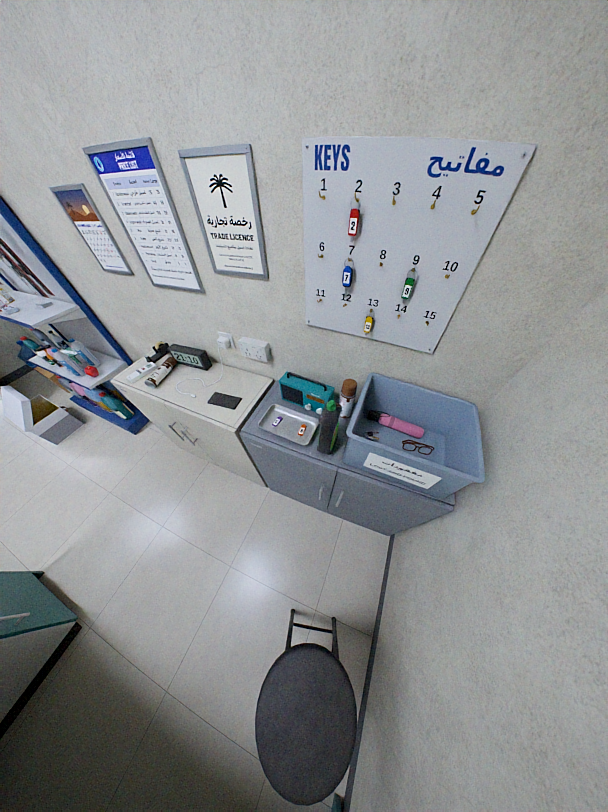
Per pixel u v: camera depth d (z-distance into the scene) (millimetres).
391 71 308
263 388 1046
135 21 344
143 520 1377
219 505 1474
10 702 752
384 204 440
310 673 565
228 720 831
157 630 1019
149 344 1330
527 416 530
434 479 631
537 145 310
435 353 681
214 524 1390
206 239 651
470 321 567
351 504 1044
